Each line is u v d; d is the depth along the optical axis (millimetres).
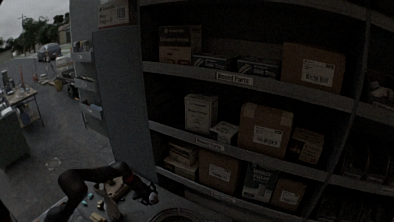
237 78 771
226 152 944
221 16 1030
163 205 1194
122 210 1128
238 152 908
